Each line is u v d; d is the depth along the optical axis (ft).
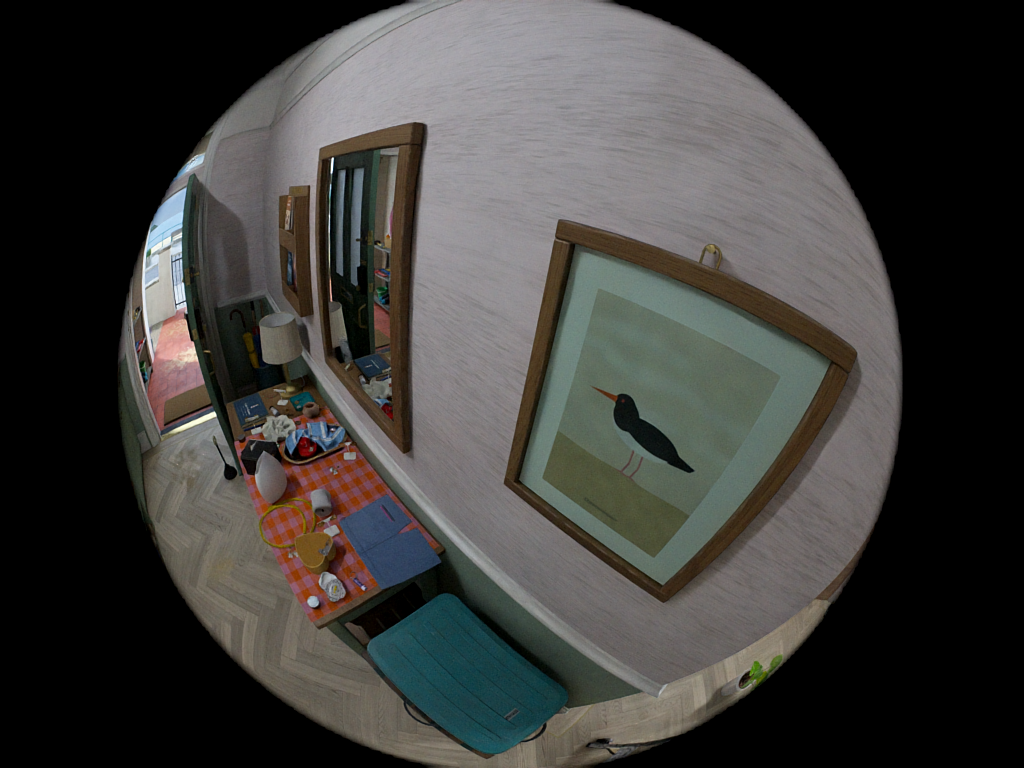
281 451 3.830
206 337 6.250
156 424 5.562
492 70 1.171
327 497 3.249
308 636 3.672
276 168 4.379
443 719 1.818
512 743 1.639
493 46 1.093
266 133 4.754
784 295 0.798
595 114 0.991
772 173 0.670
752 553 1.070
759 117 0.588
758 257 0.821
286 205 3.823
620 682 2.012
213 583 3.548
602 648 2.006
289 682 2.641
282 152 3.958
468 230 1.643
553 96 1.060
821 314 0.717
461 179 1.558
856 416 0.673
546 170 1.230
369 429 3.665
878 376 0.569
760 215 0.765
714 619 1.262
